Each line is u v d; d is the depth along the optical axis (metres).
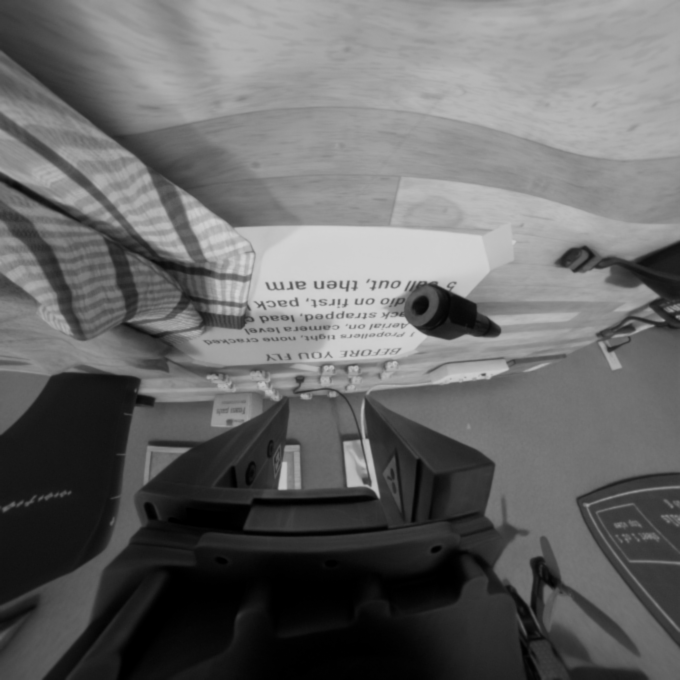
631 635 0.248
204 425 0.401
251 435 0.070
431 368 0.309
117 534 0.273
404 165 0.060
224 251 0.067
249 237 0.080
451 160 0.058
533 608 0.220
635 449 0.373
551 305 0.156
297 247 0.088
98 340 0.114
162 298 0.083
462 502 0.050
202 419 0.407
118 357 0.134
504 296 0.139
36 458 0.150
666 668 0.242
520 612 0.206
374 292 0.123
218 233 0.063
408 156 0.057
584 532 0.295
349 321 0.153
